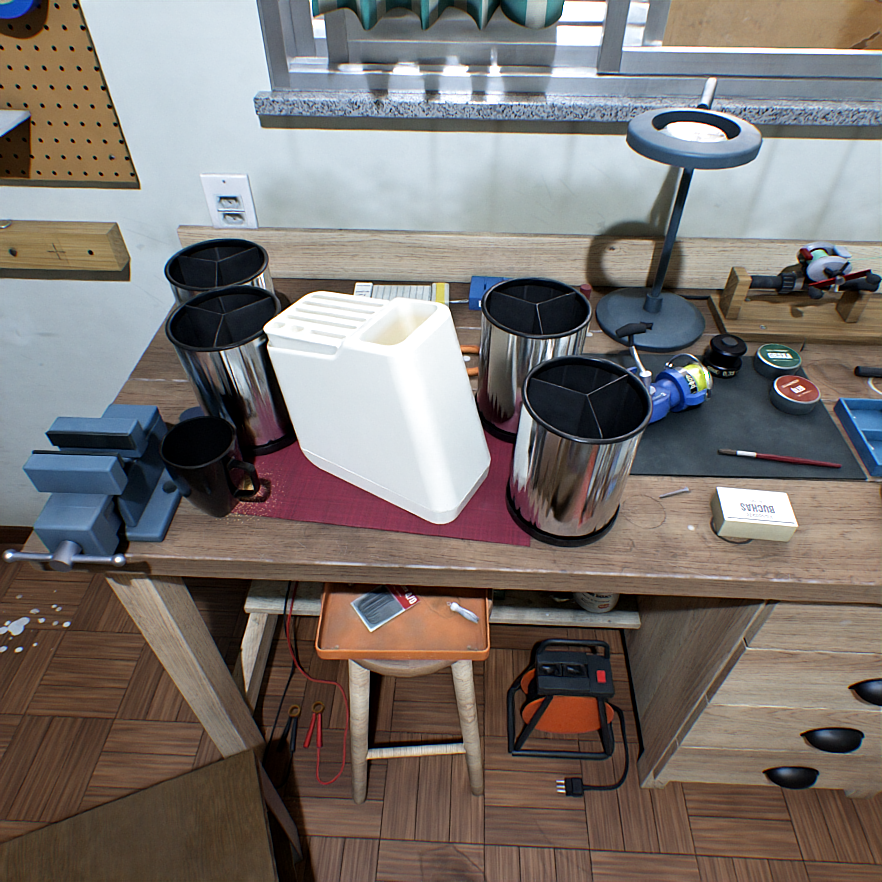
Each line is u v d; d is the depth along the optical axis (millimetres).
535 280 822
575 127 969
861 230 1062
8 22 884
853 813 1325
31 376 1368
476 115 931
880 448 844
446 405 688
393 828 1303
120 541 739
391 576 731
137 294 1212
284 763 1391
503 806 1334
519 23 759
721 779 1252
